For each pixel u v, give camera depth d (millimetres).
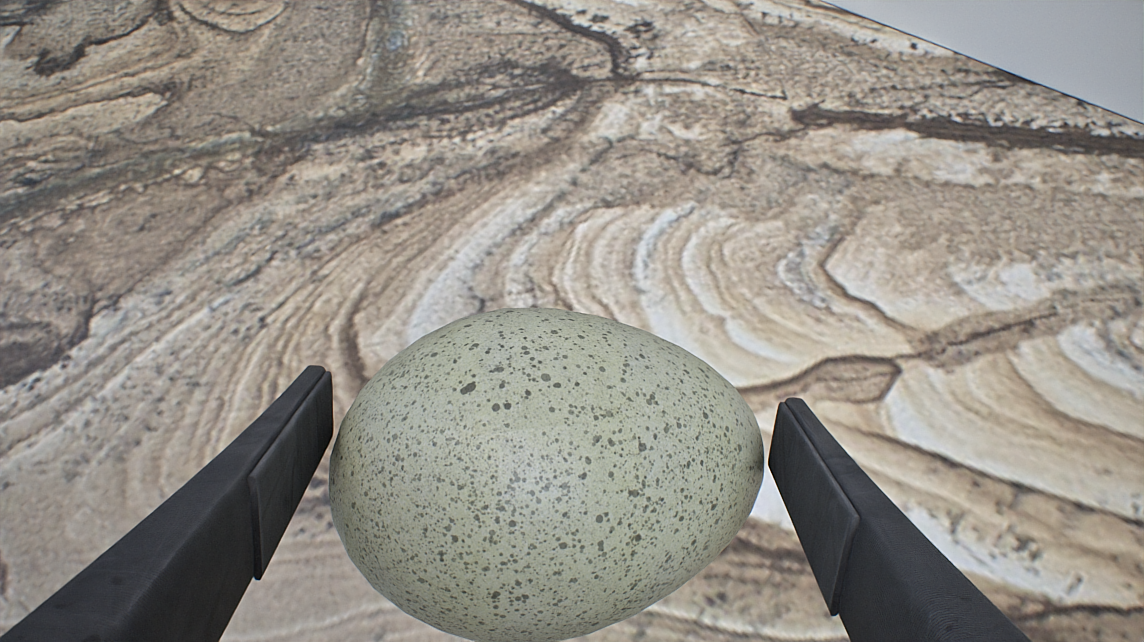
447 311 368
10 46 491
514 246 385
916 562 98
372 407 134
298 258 390
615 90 435
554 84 441
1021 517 302
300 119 440
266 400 350
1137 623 280
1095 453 313
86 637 76
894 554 100
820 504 121
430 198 404
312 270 386
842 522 112
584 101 432
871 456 318
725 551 303
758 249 374
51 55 484
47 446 346
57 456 343
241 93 455
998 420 322
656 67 442
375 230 396
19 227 413
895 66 430
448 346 135
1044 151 393
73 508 330
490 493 121
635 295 365
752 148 407
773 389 336
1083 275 355
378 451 128
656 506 127
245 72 464
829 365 340
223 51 475
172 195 417
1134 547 293
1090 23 380
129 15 499
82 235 407
